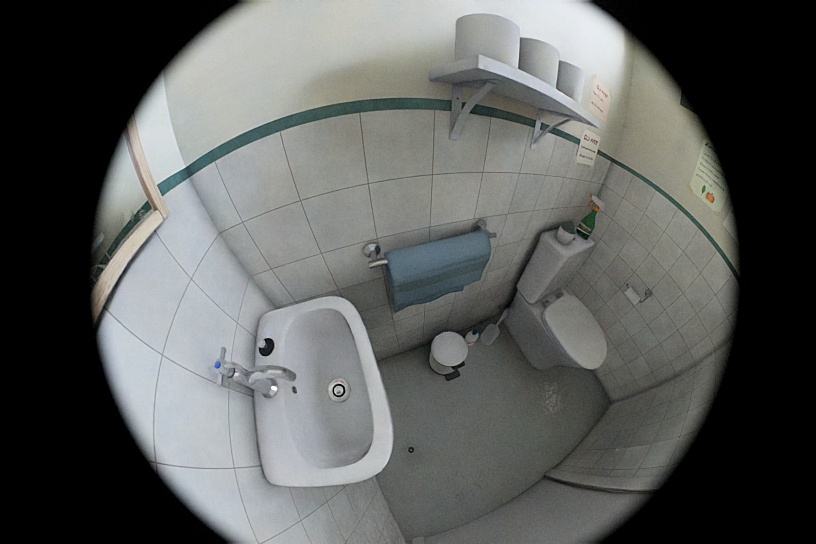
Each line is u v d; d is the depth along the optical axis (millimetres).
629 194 522
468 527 359
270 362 312
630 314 644
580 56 163
